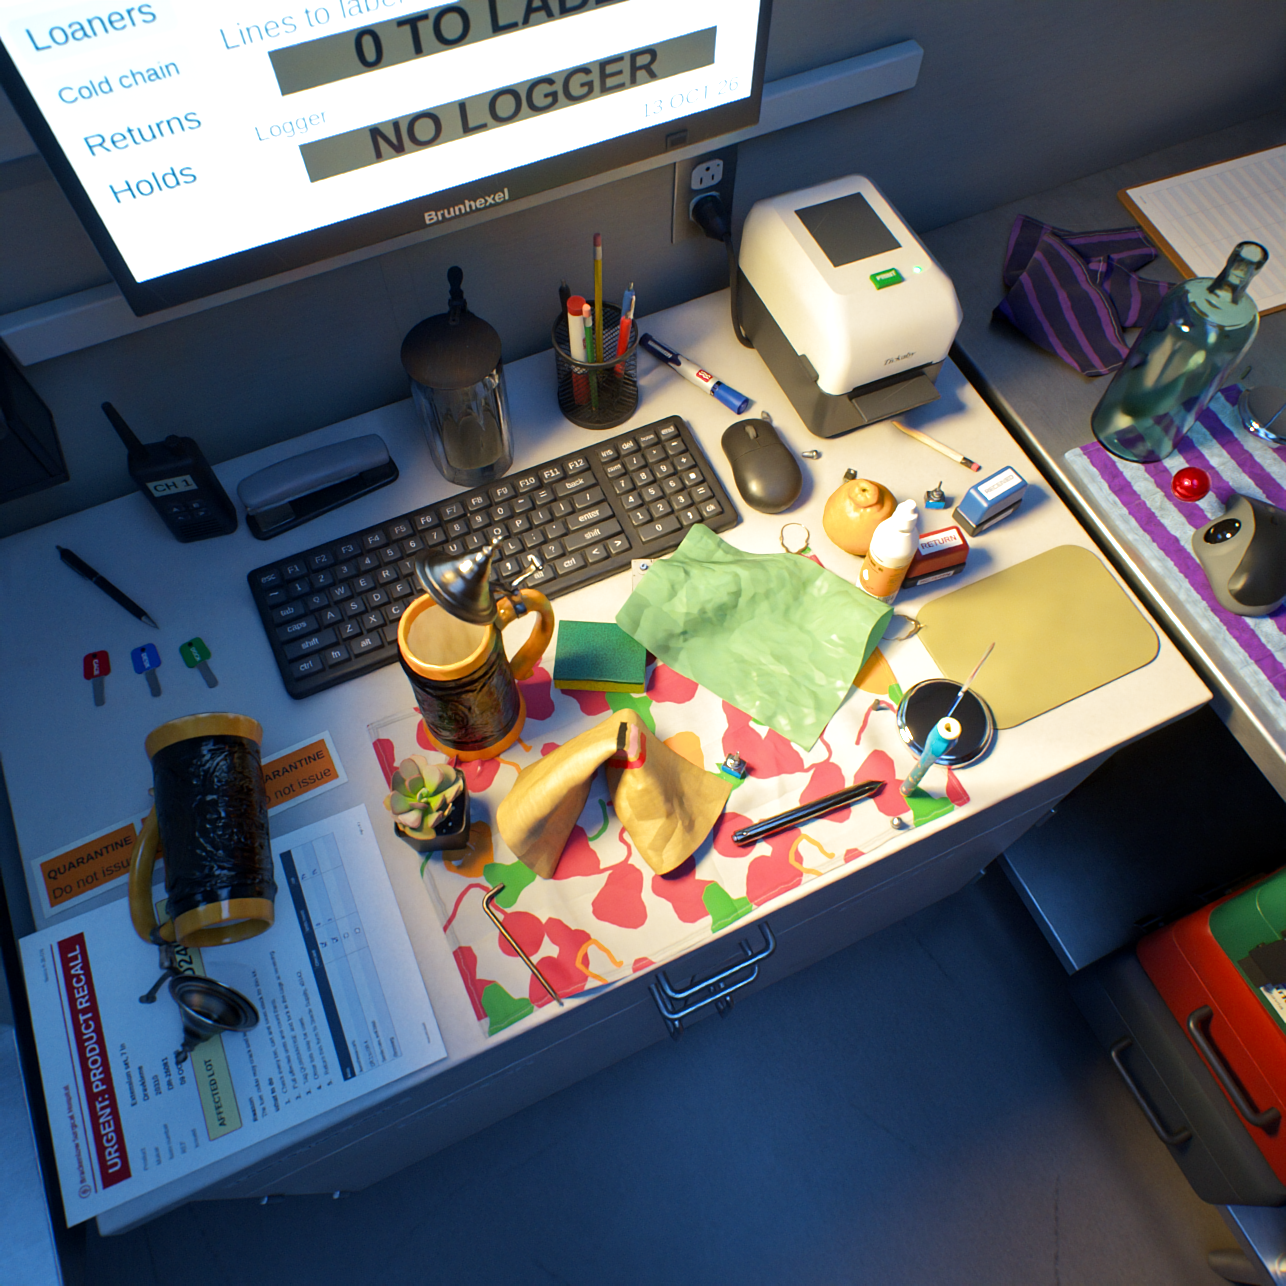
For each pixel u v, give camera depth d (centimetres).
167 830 80.1
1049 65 114.0
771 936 93.2
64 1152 76.5
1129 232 123.5
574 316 96.7
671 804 84.0
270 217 71.2
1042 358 114.7
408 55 66.1
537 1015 81.4
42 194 78.5
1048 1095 162.0
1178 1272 151.6
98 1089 78.5
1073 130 124.8
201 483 93.4
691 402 108.8
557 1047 112.0
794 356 102.8
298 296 96.1
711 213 106.1
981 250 122.0
